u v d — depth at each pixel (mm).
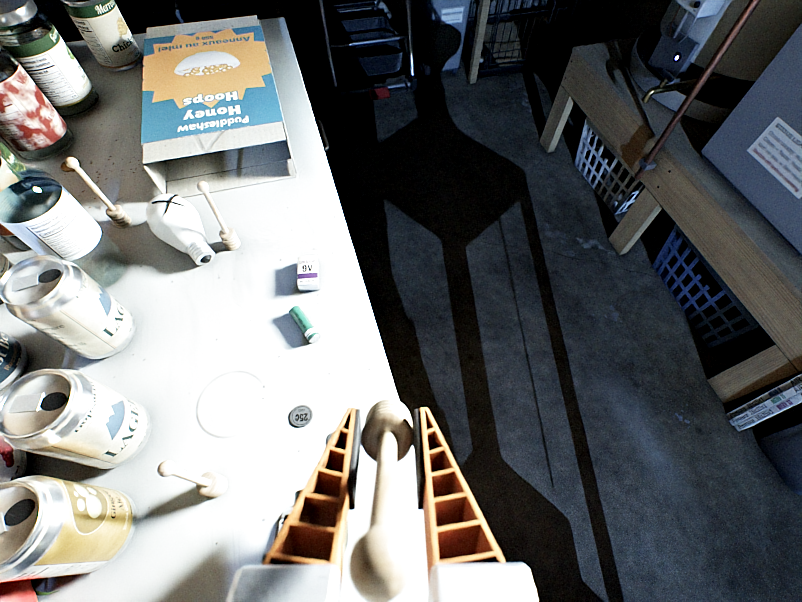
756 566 1149
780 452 1249
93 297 403
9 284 371
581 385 1407
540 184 1903
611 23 2427
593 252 1706
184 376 455
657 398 1391
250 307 502
